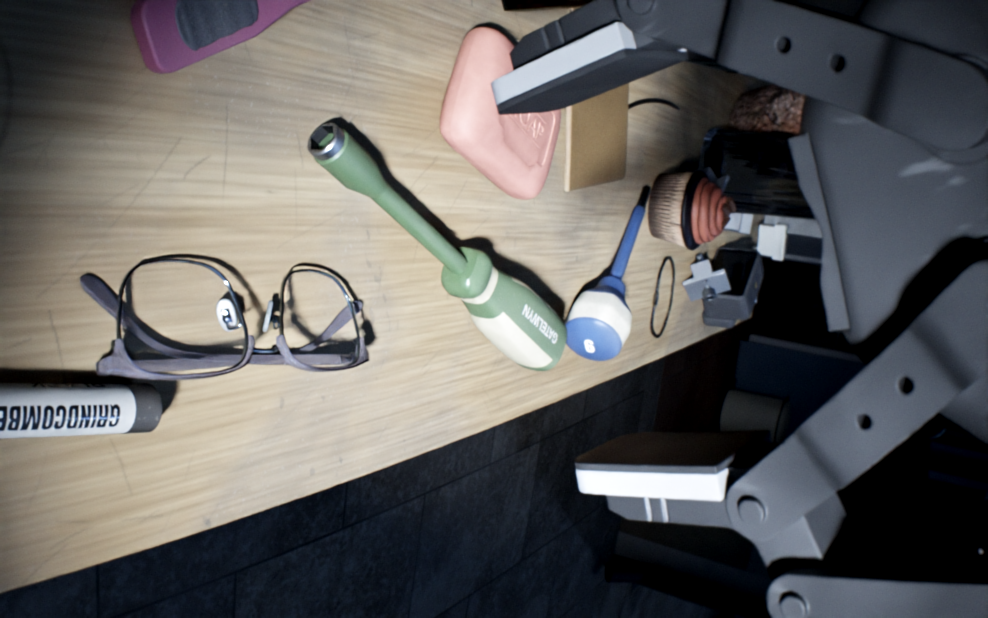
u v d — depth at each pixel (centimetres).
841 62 10.3
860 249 10.6
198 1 26.1
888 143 10.0
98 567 119.0
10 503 24.5
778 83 10.8
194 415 30.0
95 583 118.9
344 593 169.3
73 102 24.3
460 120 36.8
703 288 73.1
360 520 169.2
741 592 271.7
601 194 54.9
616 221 57.8
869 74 9.6
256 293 31.5
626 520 304.4
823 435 11.0
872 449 10.3
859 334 10.8
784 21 10.5
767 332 428.8
